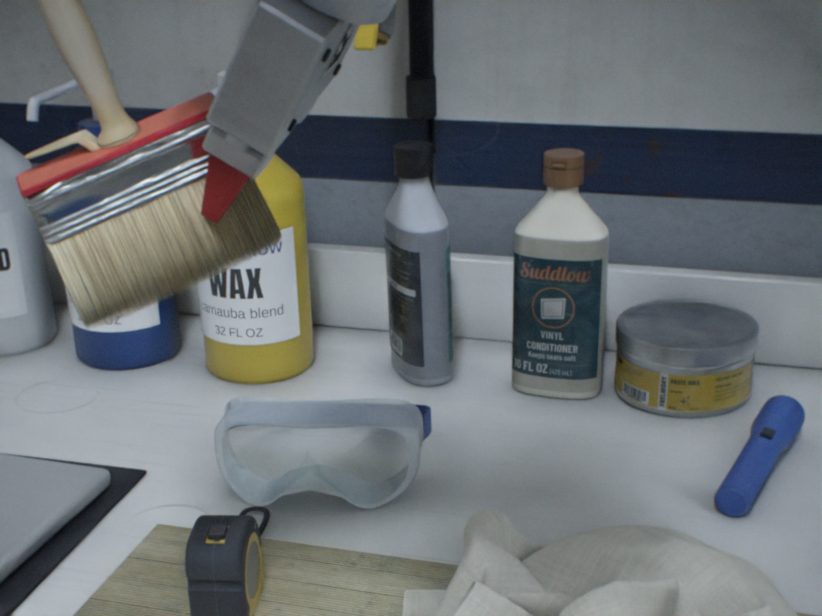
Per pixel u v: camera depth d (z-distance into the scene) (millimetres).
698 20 1122
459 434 1107
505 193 1241
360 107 1247
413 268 1142
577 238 1092
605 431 1102
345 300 1311
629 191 1204
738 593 834
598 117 1183
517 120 1207
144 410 1172
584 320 1122
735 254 1199
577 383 1149
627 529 881
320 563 930
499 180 1237
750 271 1202
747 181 1168
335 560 933
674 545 858
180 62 1283
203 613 845
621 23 1142
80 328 1245
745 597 830
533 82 1187
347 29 589
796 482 1013
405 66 1217
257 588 885
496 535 878
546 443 1087
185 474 1062
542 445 1084
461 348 1270
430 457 1072
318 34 545
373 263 1283
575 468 1046
